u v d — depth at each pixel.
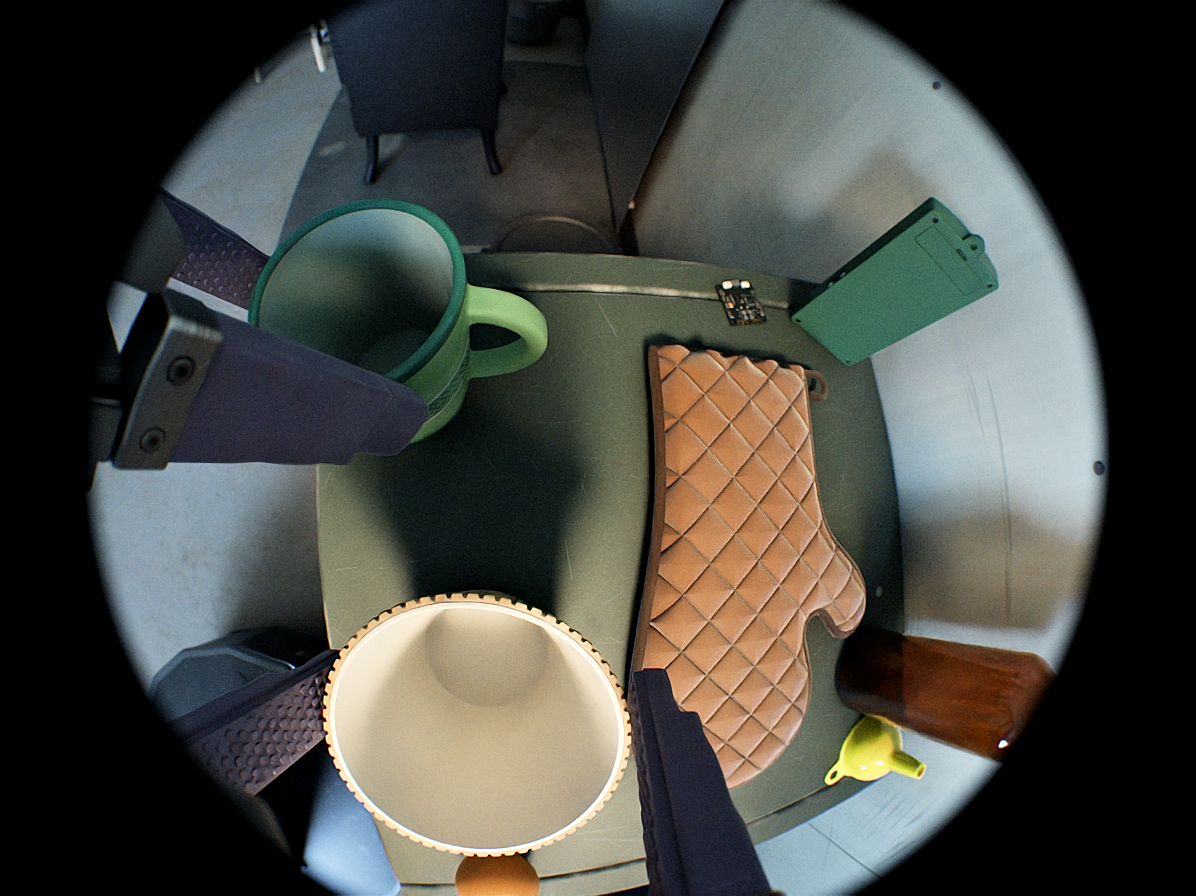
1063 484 0.153
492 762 0.152
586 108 1.106
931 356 0.258
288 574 0.701
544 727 0.171
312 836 0.397
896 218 0.263
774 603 0.227
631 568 0.240
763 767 0.207
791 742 0.240
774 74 0.352
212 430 0.053
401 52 0.543
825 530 0.247
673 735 0.080
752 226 0.477
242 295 0.124
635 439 0.256
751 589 0.225
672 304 0.281
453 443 0.232
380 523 0.214
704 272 0.294
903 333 0.244
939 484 0.259
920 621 0.268
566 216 0.711
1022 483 0.185
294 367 0.065
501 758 0.156
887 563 0.285
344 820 0.423
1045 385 0.163
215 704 0.066
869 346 0.276
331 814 0.420
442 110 0.729
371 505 0.215
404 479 0.222
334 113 0.913
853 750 0.236
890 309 0.235
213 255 0.099
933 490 0.265
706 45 0.467
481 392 0.241
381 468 0.220
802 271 0.401
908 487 0.292
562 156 1.035
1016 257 0.167
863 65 0.231
